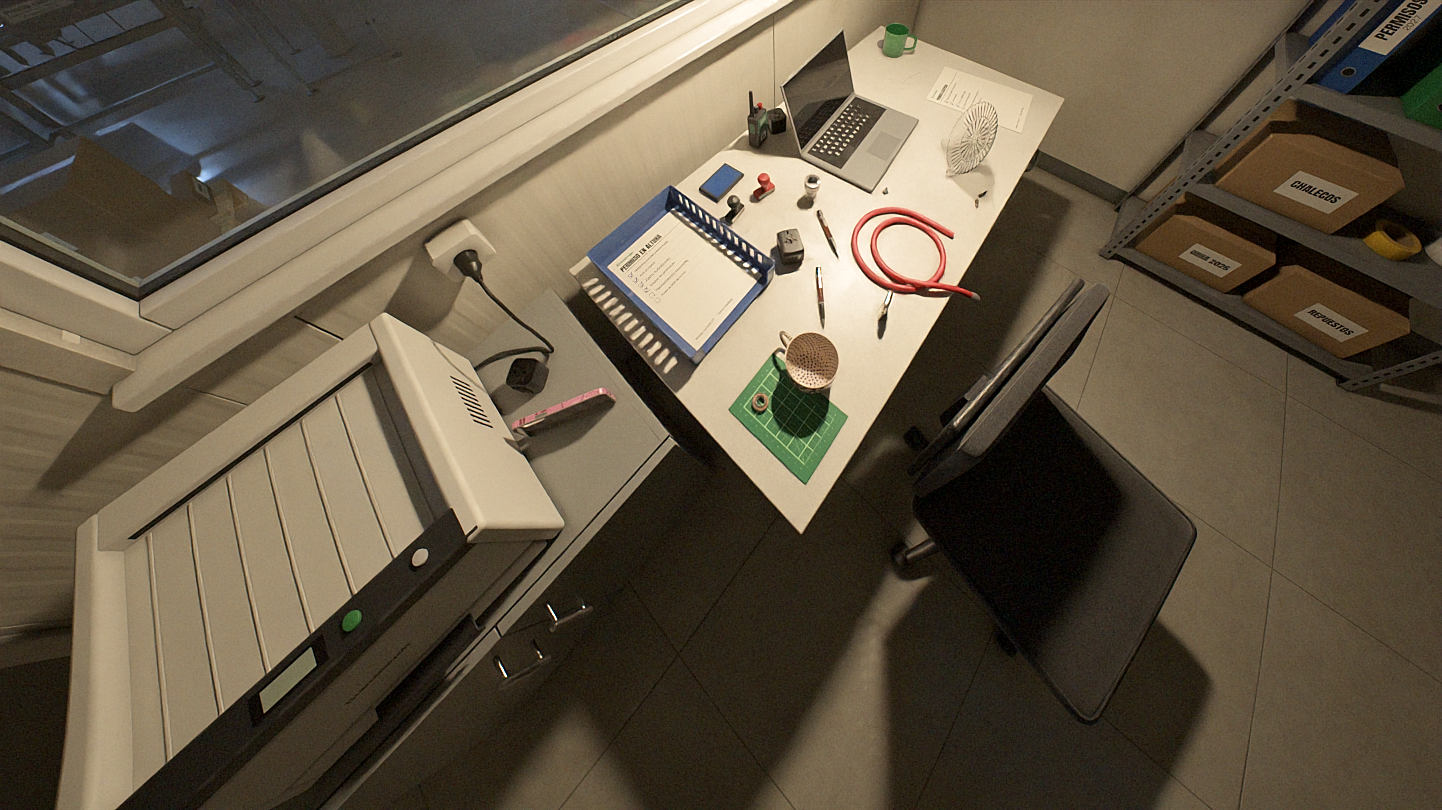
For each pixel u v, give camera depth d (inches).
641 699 36.58
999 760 33.05
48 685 20.58
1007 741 33.84
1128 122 65.83
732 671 37.94
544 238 36.20
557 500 26.37
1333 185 43.42
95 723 12.84
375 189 24.95
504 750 33.92
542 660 25.48
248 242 21.67
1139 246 63.46
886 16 69.84
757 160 46.24
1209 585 40.11
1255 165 47.51
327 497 19.34
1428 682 32.97
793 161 46.02
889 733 34.70
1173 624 38.33
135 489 18.19
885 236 39.28
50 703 21.03
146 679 14.37
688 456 33.16
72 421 17.34
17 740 20.55
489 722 28.87
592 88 33.53
